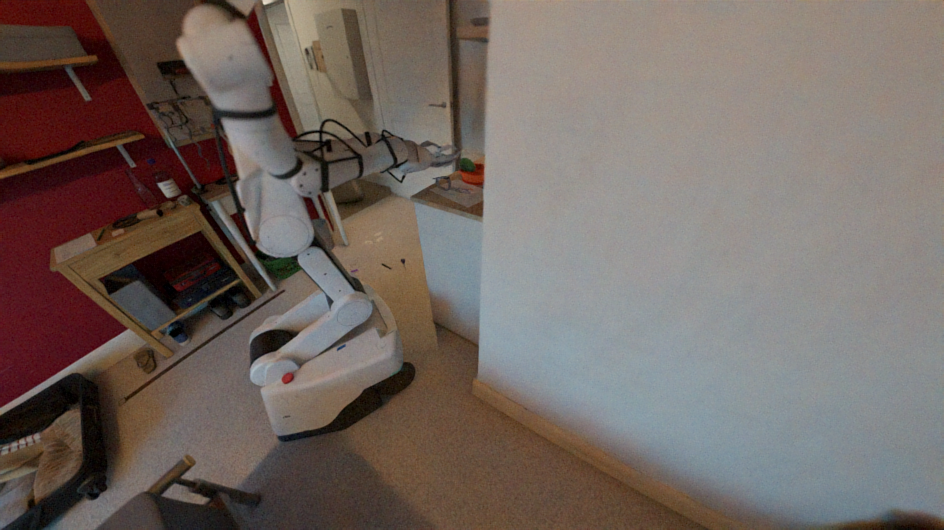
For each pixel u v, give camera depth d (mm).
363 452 1011
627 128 349
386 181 3142
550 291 602
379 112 2440
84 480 777
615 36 299
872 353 314
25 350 938
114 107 1002
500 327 797
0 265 826
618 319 541
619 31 294
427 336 1463
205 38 319
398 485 927
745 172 303
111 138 947
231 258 1466
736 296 388
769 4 215
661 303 467
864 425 367
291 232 687
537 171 456
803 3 201
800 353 374
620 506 867
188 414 1085
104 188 1061
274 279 1835
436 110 2035
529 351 787
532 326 711
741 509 671
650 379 586
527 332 738
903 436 338
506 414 1134
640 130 342
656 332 507
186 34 326
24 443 822
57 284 994
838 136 237
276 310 1602
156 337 1384
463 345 1417
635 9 275
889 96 199
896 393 317
